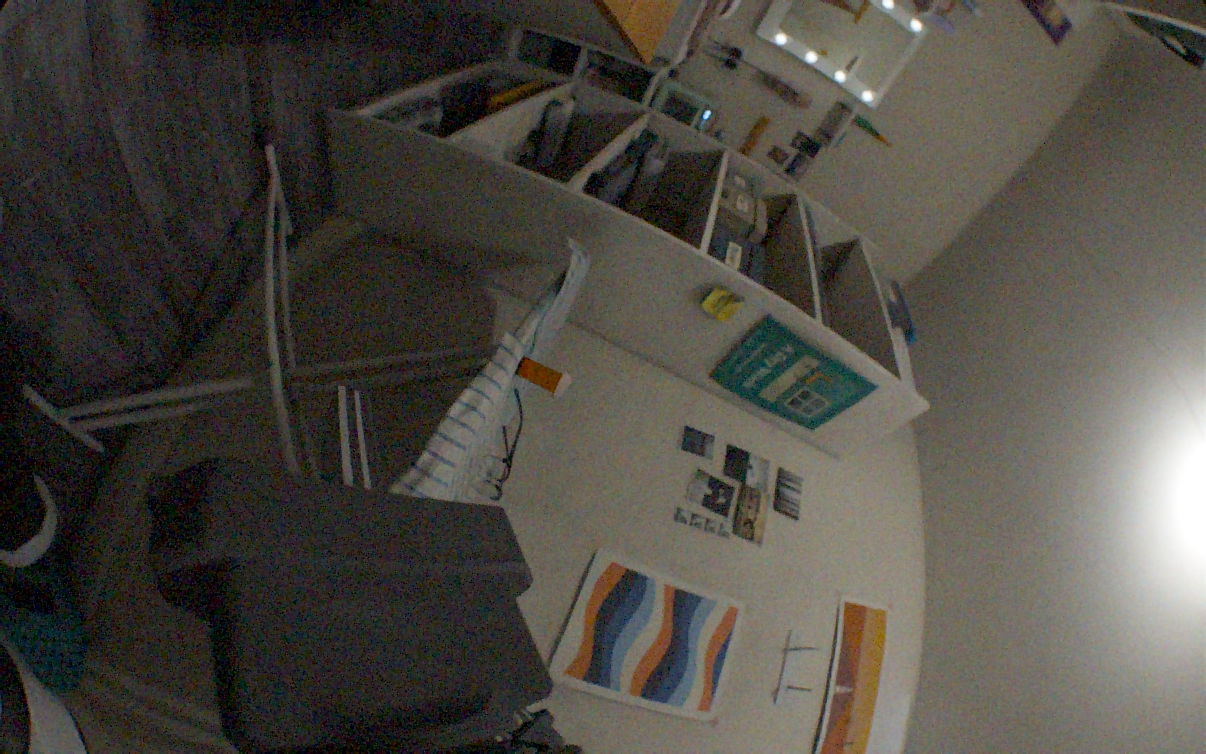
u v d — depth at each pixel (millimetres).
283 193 741
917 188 1390
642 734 587
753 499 963
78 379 290
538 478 824
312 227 923
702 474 954
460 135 797
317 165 807
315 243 914
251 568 53
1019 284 995
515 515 766
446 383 866
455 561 94
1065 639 383
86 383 314
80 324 275
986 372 1095
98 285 300
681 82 1472
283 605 53
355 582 70
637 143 1188
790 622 807
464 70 1056
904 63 971
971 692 574
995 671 544
